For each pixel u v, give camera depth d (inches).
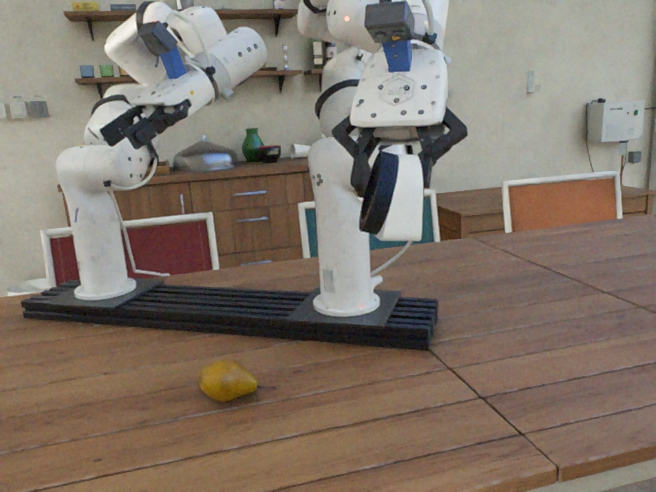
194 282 54.95
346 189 38.14
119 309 44.32
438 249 61.91
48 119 119.25
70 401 33.31
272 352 38.31
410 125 23.07
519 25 143.26
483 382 32.79
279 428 29.25
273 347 39.10
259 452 27.32
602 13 148.81
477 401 30.76
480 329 40.20
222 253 116.39
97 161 43.03
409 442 27.44
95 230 44.96
